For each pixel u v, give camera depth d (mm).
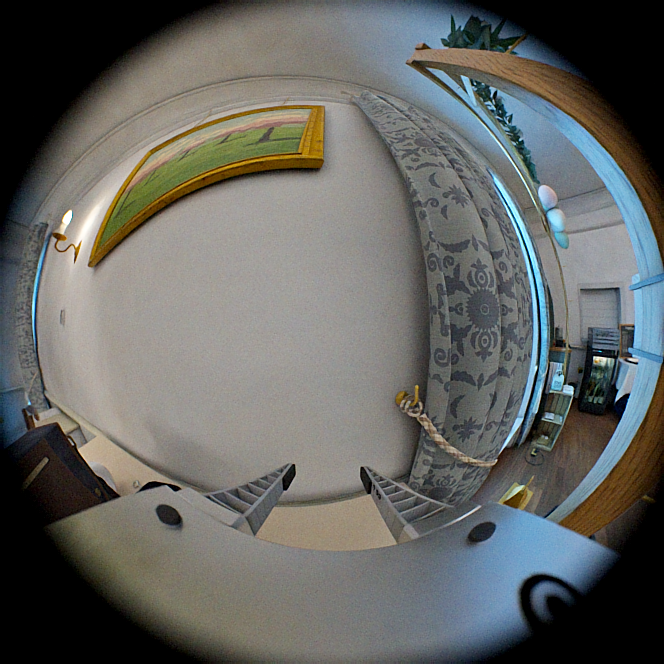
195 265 229
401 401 341
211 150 145
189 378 235
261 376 275
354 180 303
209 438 243
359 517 222
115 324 129
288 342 285
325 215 291
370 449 336
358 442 327
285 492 287
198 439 234
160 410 202
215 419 249
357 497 323
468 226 231
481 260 233
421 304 352
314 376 299
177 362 226
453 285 283
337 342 307
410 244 342
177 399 223
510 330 240
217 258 242
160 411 202
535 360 815
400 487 63
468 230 234
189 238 216
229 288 254
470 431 268
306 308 291
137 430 145
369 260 317
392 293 332
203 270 236
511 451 796
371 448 336
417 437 371
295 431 292
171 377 220
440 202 255
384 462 350
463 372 282
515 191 746
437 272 253
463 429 278
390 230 328
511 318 238
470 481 271
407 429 359
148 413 183
